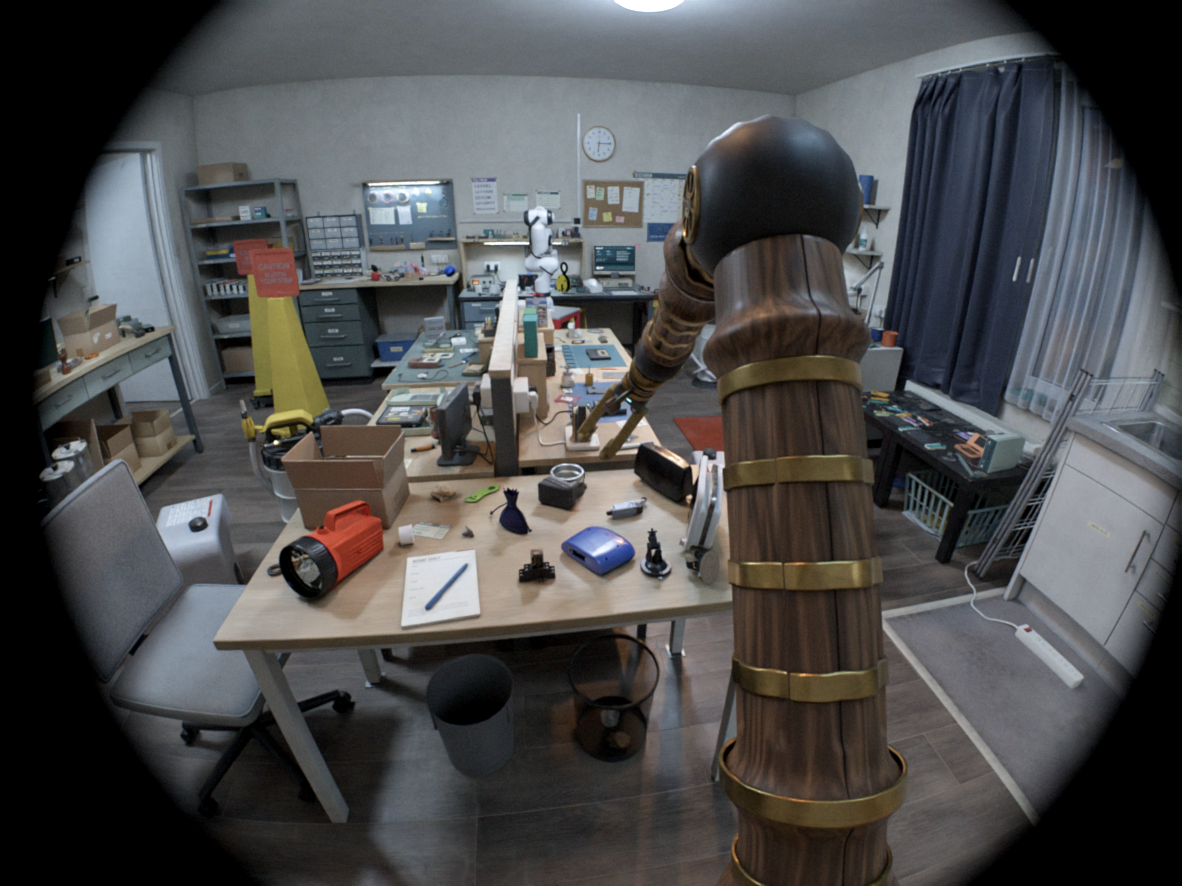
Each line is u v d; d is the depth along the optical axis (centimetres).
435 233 443.2
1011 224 236.7
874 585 28.5
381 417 169.5
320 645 89.9
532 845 119.0
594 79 415.1
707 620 194.6
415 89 395.4
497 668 144.2
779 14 252.0
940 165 273.0
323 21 250.3
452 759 135.0
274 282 253.8
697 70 380.2
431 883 108.2
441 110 405.6
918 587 210.7
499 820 124.6
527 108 416.3
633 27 286.5
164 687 103.1
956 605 199.5
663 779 136.7
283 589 100.3
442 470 147.4
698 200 33.5
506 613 97.5
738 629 30.5
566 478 141.2
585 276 482.1
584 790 133.4
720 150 32.2
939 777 132.4
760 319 29.5
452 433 143.5
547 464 149.6
